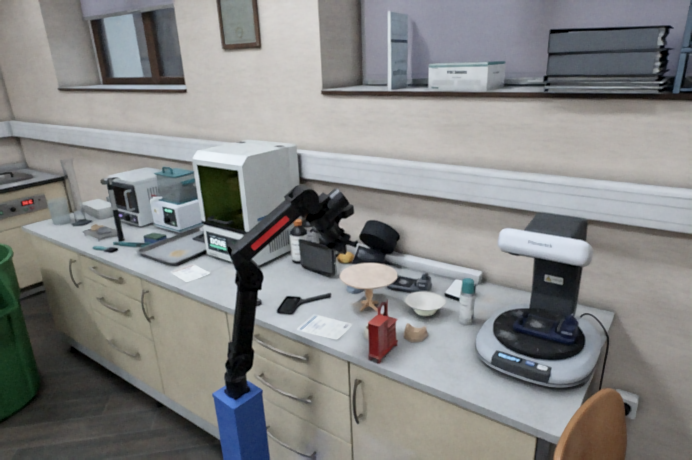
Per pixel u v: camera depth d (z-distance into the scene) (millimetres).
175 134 2638
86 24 3326
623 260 1481
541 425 1086
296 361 1564
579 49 1336
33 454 2130
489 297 1661
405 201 1886
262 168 1883
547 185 1490
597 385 1650
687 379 1475
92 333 2532
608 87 1332
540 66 1669
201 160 1926
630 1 1467
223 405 1341
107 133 2944
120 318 2268
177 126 2606
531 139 1534
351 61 2088
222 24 2169
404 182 1793
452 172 1665
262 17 2032
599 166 1442
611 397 991
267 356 1652
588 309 1560
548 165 1528
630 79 1303
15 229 3422
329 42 1948
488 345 1294
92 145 3098
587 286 1569
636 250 1451
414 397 1303
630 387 1586
